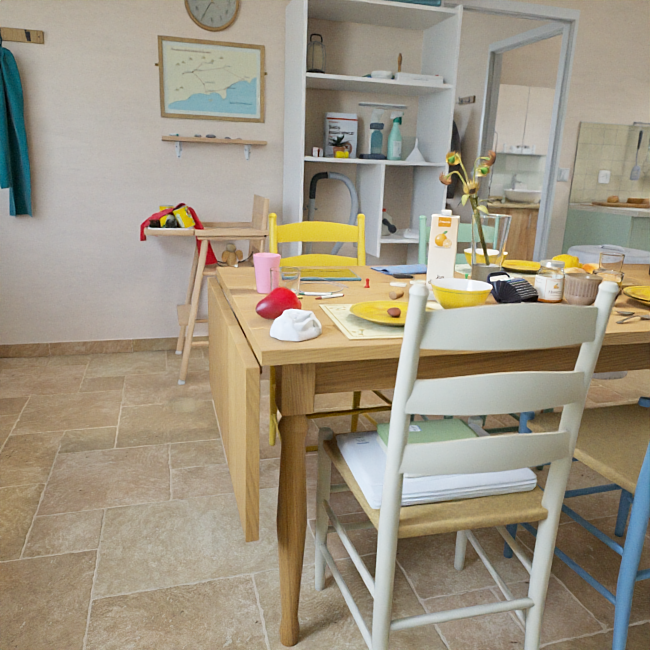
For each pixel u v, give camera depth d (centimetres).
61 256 313.3
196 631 138.2
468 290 128.8
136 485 199.1
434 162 312.9
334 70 327.0
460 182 517.7
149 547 167.5
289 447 120.4
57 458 214.9
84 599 146.8
